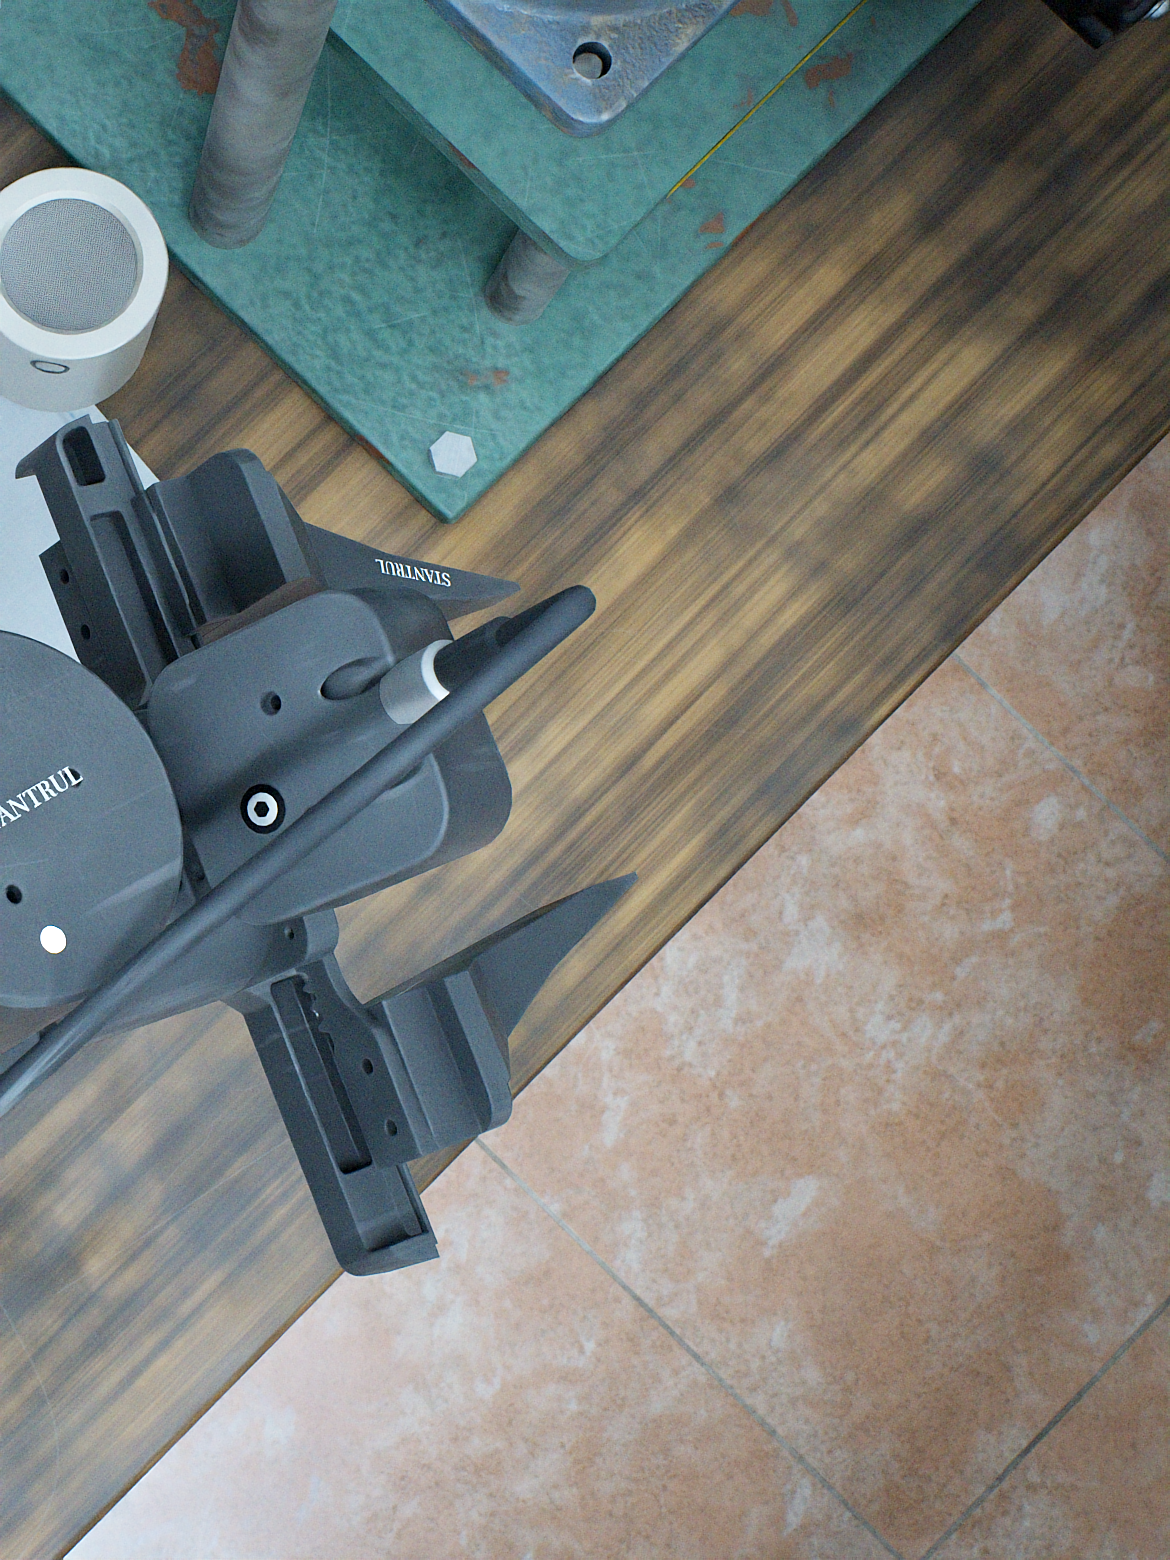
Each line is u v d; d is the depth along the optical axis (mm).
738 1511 1831
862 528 1028
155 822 506
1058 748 1889
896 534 1028
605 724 1019
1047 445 1032
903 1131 1860
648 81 899
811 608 1025
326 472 1029
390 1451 1834
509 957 624
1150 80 1048
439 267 1025
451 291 1024
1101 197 1043
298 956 588
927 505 1029
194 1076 1004
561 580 1025
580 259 907
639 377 1034
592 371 1021
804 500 1029
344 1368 1839
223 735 534
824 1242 1851
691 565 1026
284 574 606
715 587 1025
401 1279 1846
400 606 527
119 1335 993
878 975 1871
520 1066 1005
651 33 900
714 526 1028
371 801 474
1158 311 1038
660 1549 1828
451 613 663
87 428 627
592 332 1023
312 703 525
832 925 1874
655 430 1031
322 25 829
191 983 588
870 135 1045
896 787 1885
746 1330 1844
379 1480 1831
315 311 1023
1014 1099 1862
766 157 1031
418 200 1028
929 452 1031
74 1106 1002
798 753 1019
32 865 493
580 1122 1858
